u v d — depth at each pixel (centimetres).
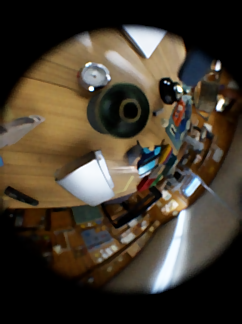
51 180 8.9
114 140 14.6
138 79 7.7
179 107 19.6
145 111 9.0
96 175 12.3
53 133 6.2
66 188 9.1
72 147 9.8
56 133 6.6
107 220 150.1
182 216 117.3
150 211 245.1
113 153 16.4
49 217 59.5
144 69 6.1
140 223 179.3
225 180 43.9
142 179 35.9
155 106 14.6
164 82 8.6
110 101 7.2
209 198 69.1
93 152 12.3
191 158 159.5
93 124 9.7
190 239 34.8
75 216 104.5
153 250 66.2
